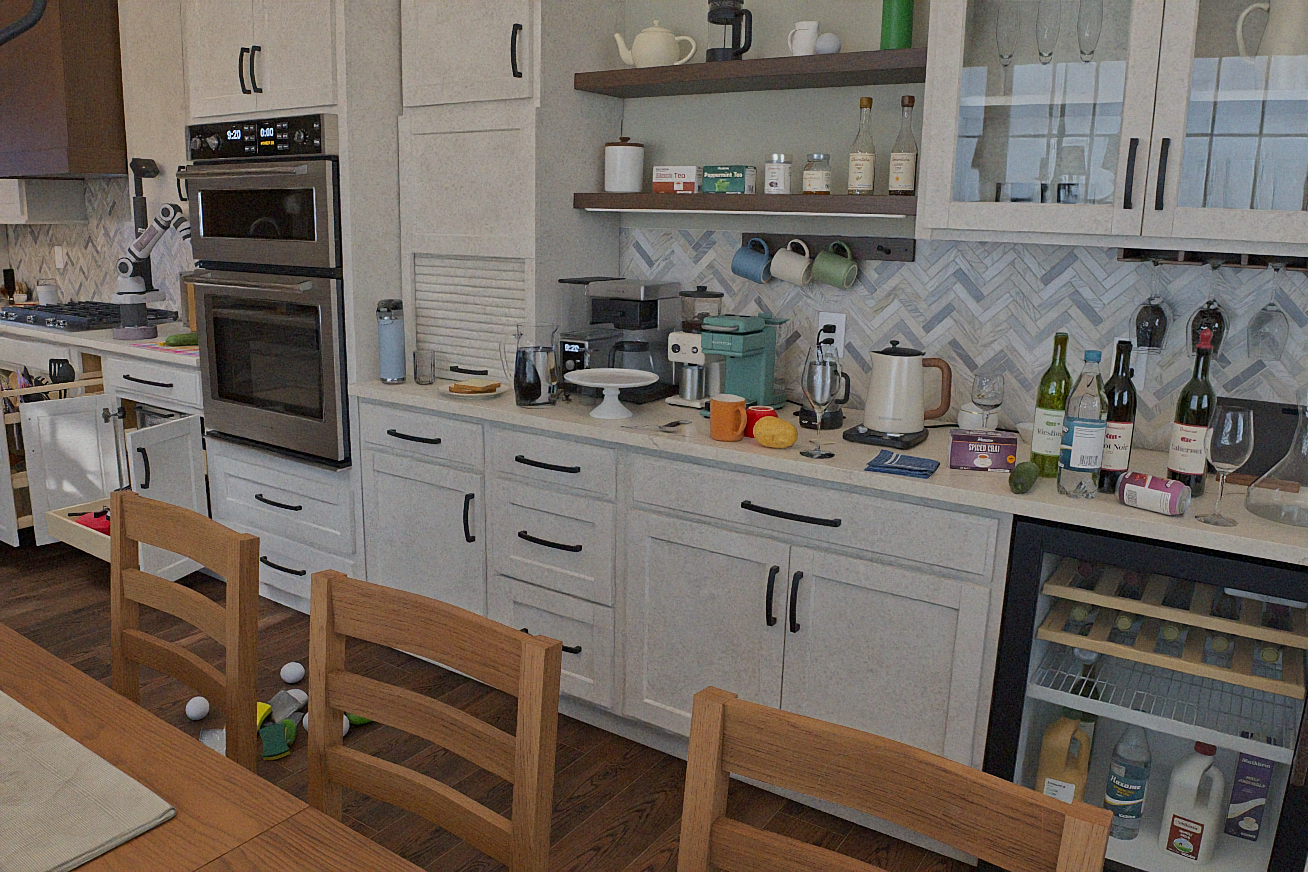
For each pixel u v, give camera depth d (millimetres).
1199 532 1676
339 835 1040
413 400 2765
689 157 2865
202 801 1090
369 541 3021
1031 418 2430
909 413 2289
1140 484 1774
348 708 1292
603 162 2921
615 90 2767
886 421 2299
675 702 2449
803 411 2450
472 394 2686
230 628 1447
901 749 895
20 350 4235
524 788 1120
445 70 2805
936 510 1974
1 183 4763
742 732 972
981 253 2430
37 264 5319
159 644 1608
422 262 3010
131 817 1040
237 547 1420
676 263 2944
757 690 2302
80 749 1161
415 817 2296
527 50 2614
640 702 2503
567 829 2268
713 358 2653
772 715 955
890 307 2589
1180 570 1723
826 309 2695
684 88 2692
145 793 1078
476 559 2759
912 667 2065
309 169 2844
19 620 3304
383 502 2964
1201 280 2159
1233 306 2131
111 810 1048
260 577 3413
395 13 2875
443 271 2965
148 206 3981
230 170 2951
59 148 3843
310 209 2885
